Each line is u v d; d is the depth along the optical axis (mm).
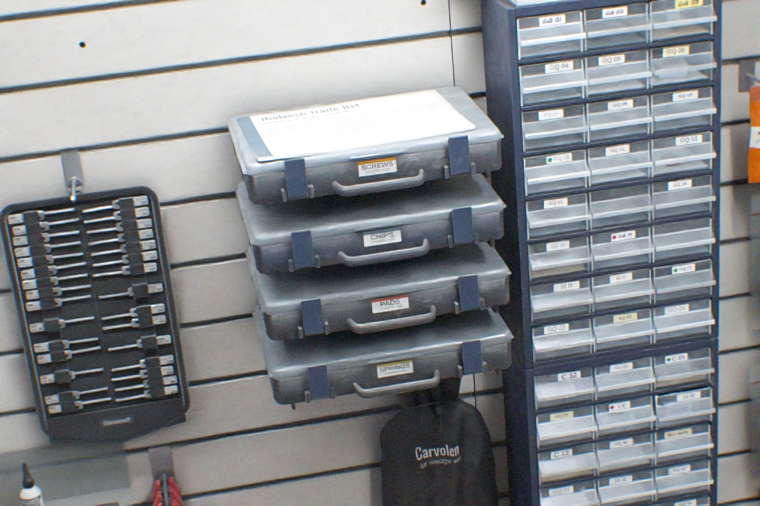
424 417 2306
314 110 2076
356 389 2023
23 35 2010
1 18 2006
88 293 2150
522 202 2085
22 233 2092
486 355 2060
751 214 2301
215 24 2055
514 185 2081
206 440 2308
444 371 2056
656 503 2334
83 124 2073
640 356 2222
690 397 2264
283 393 2021
